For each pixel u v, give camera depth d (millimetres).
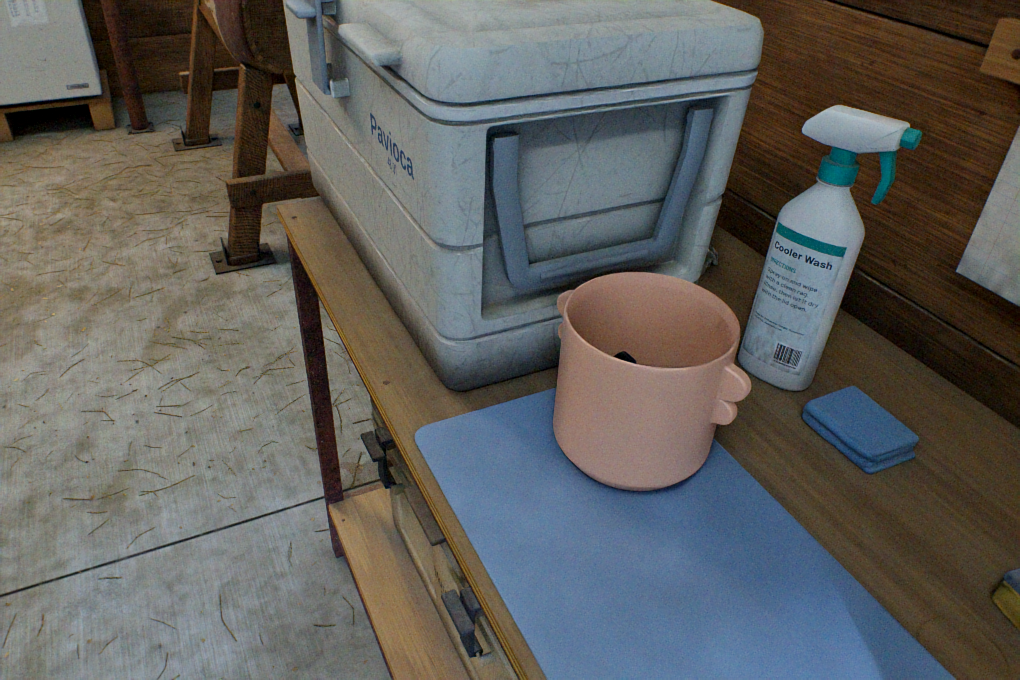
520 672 550
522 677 548
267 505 1689
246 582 1522
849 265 725
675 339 727
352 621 1460
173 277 2461
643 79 655
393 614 1285
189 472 1761
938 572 625
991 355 803
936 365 867
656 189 764
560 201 717
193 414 1923
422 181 665
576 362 626
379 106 727
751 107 1036
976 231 753
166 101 3846
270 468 1782
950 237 814
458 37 586
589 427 643
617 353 723
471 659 1152
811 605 592
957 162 788
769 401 801
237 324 2258
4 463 1760
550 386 808
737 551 633
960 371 841
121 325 2231
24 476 1729
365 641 1426
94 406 1935
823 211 710
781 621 579
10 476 1728
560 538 638
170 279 2450
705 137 733
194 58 3146
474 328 738
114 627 1427
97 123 3470
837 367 855
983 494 700
